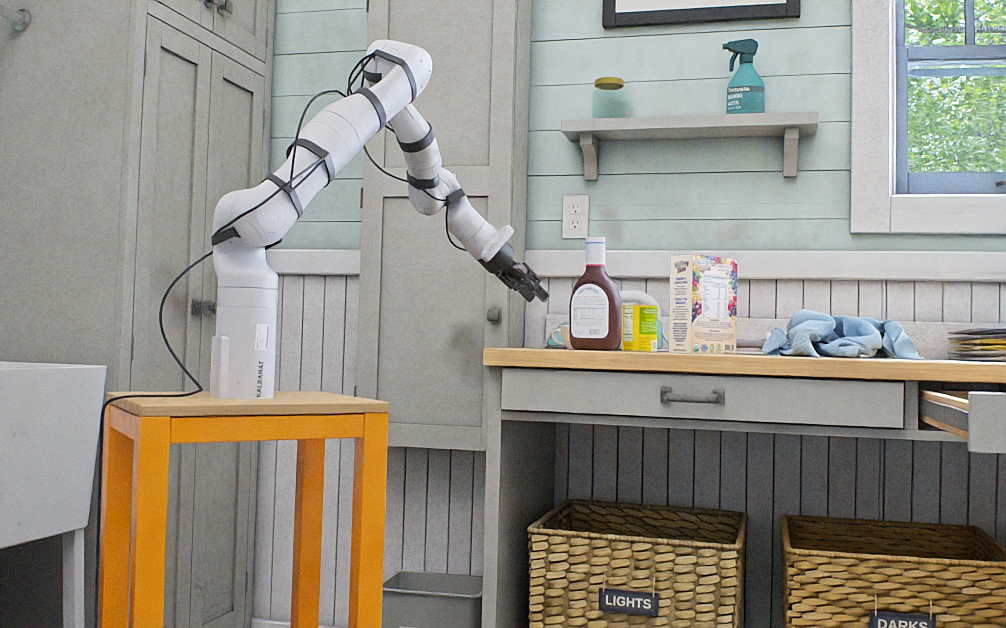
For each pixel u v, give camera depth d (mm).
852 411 1792
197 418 1351
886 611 1831
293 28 2792
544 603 2007
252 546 2718
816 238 2404
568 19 2588
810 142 2418
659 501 2472
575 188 2564
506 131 2418
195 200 2414
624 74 2544
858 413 1789
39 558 2172
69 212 2190
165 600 2330
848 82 2401
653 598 1929
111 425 1530
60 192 2199
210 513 2520
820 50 2422
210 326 2489
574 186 2564
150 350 2259
